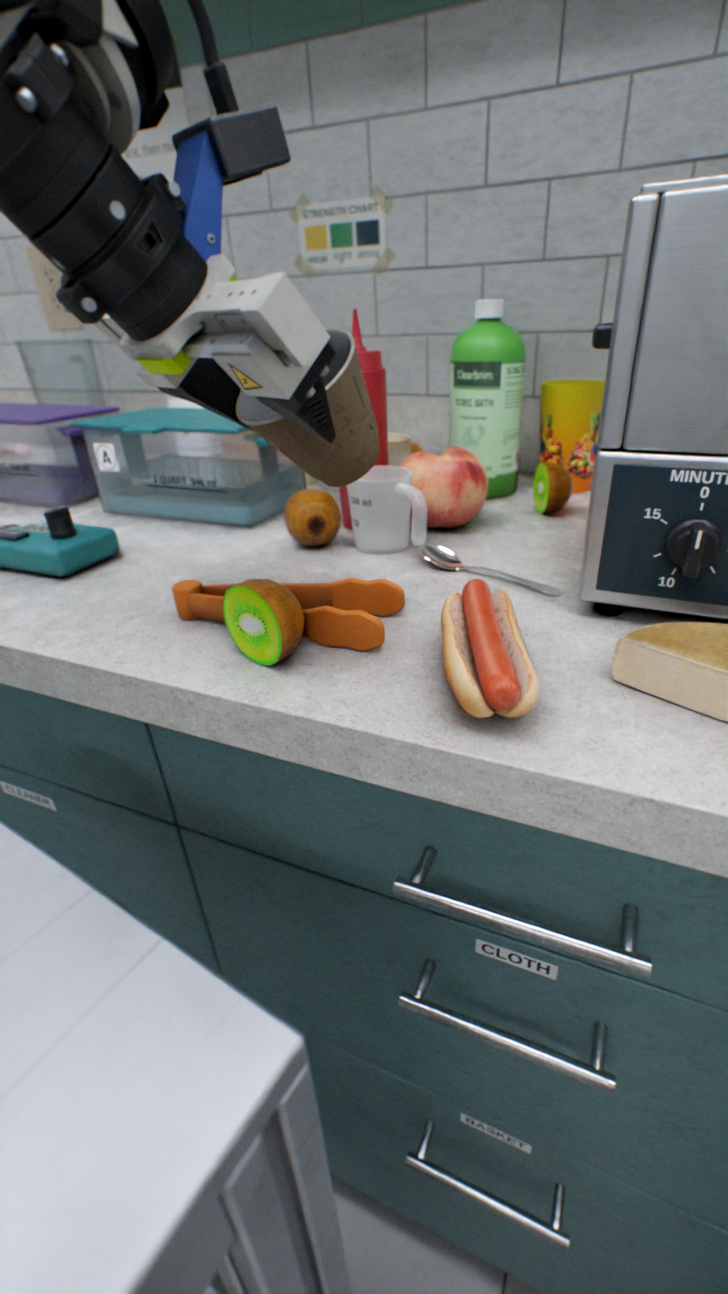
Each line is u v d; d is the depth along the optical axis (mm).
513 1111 513
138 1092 181
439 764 305
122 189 255
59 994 209
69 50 242
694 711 321
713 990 354
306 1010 577
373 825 405
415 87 682
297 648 397
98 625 437
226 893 529
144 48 262
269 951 549
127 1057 190
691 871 319
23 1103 180
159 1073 185
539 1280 660
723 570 371
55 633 427
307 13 690
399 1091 581
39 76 218
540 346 755
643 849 280
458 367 654
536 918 385
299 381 290
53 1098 181
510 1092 501
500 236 716
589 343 732
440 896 355
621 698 334
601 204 665
